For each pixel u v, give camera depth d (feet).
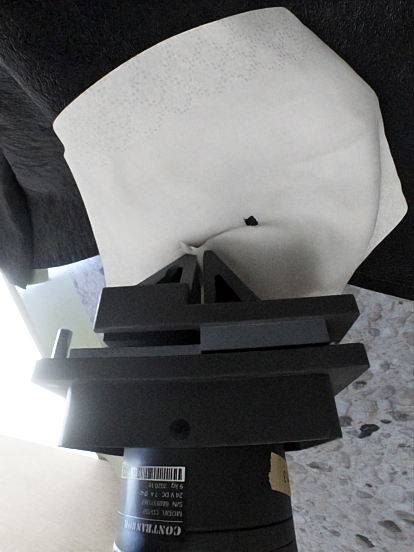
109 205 0.465
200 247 0.469
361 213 0.473
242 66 0.346
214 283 0.427
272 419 0.249
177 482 0.233
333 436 0.237
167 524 0.216
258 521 0.224
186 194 0.434
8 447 9.040
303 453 0.871
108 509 5.330
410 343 0.626
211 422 0.252
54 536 5.162
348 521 0.887
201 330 0.301
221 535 0.210
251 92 0.354
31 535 5.381
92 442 0.246
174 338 0.325
